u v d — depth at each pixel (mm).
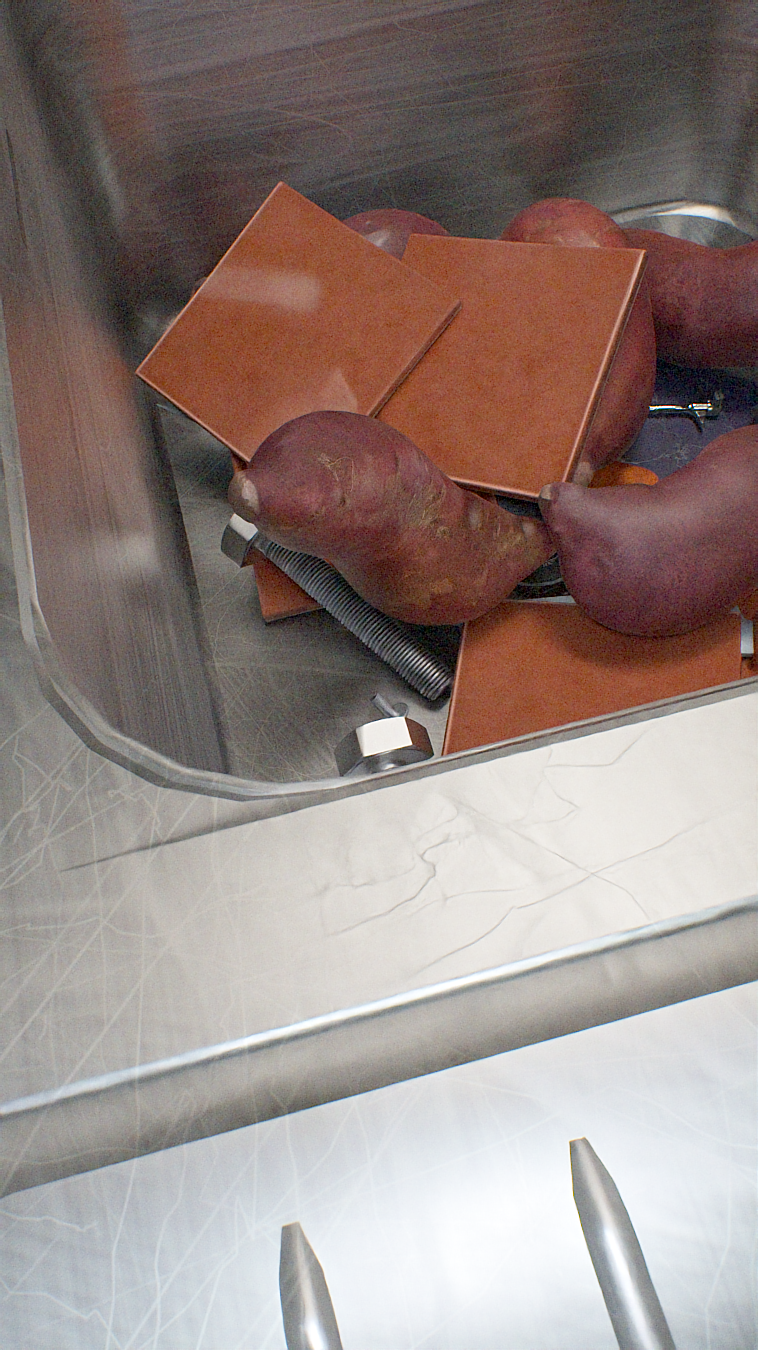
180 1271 158
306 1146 166
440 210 670
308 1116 168
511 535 493
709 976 175
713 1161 162
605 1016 173
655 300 591
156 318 662
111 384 469
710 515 466
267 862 184
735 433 499
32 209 368
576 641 515
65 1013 172
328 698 527
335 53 578
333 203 648
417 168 644
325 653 541
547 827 185
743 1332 151
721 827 183
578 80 625
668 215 706
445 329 551
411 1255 158
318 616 553
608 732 194
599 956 173
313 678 534
